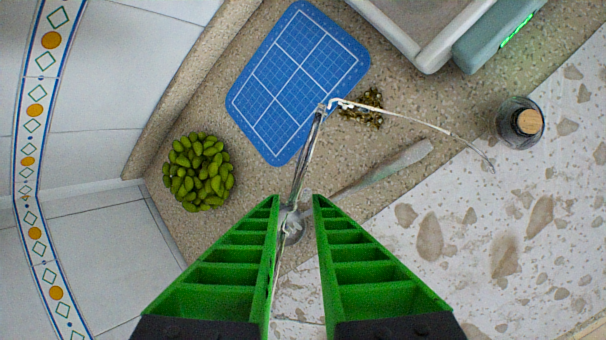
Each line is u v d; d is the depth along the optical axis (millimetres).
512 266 240
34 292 296
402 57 278
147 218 518
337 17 306
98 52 276
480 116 247
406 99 281
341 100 146
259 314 77
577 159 201
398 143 291
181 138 397
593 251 195
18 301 271
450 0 211
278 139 360
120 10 253
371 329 70
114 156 449
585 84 188
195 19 330
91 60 278
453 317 71
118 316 370
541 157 219
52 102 279
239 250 114
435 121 270
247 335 69
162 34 317
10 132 260
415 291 88
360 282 103
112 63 302
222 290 87
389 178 300
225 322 73
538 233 225
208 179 386
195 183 386
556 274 216
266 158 372
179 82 390
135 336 64
